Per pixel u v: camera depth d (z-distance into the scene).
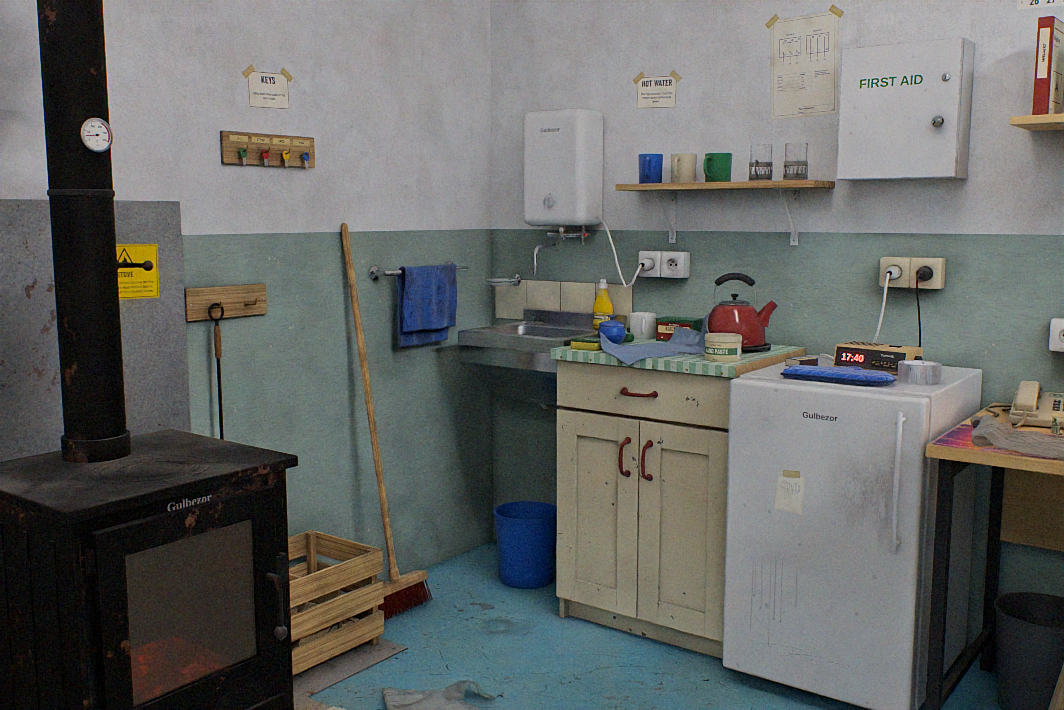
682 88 3.251
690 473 2.845
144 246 2.608
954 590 2.724
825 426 2.500
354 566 2.867
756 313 2.998
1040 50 2.441
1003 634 2.552
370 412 3.186
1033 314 2.704
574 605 3.194
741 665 2.713
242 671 2.038
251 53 2.861
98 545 1.763
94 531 1.776
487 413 3.852
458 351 3.687
